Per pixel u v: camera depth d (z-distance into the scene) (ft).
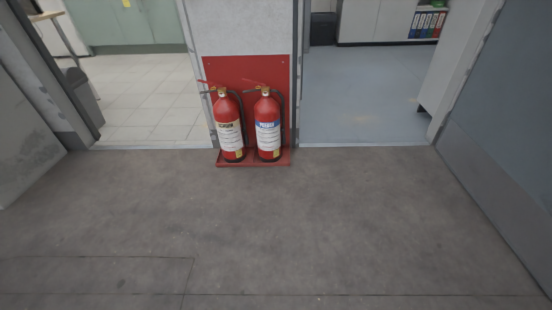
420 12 10.203
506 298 2.975
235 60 4.188
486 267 3.270
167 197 4.386
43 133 4.947
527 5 3.166
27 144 4.638
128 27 10.166
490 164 3.766
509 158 3.447
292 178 4.674
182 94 7.710
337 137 5.678
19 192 4.490
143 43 10.571
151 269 3.373
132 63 10.173
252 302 3.016
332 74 8.655
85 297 3.114
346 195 4.309
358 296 3.037
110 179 4.789
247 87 4.506
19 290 3.203
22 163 4.547
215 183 4.626
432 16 10.310
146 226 3.920
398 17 10.174
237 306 2.986
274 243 3.627
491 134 3.745
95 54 11.107
